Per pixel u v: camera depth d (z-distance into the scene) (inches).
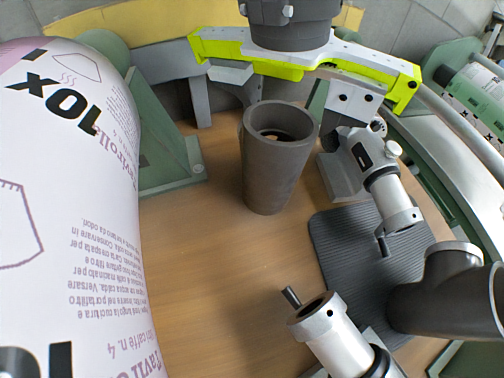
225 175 12.09
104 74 3.01
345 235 9.95
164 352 6.30
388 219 7.55
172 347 6.49
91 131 2.29
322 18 2.86
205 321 7.37
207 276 8.60
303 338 4.64
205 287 8.29
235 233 9.98
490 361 3.27
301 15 2.78
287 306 7.95
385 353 4.17
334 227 10.21
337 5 2.70
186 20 7.13
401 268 8.76
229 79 5.94
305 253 9.50
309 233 10.11
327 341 4.40
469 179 13.81
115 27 5.98
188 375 5.82
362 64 3.65
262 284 8.54
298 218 10.65
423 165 16.98
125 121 3.60
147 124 7.32
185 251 9.22
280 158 6.42
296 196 11.48
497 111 8.82
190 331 7.03
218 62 5.84
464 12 10.84
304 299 8.15
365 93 3.95
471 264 4.74
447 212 43.37
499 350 3.33
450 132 18.96
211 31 4.96
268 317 7.64
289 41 3.52
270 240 9.85
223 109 16.43
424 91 5.92
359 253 9.34
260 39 3.79
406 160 52.87
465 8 10.34
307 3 2.54
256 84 6.79
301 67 3.90
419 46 15.14
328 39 3.78
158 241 9.39
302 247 9.69
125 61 6.49
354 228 10.20
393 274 8.58
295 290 8.41
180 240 9.53
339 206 11.22
